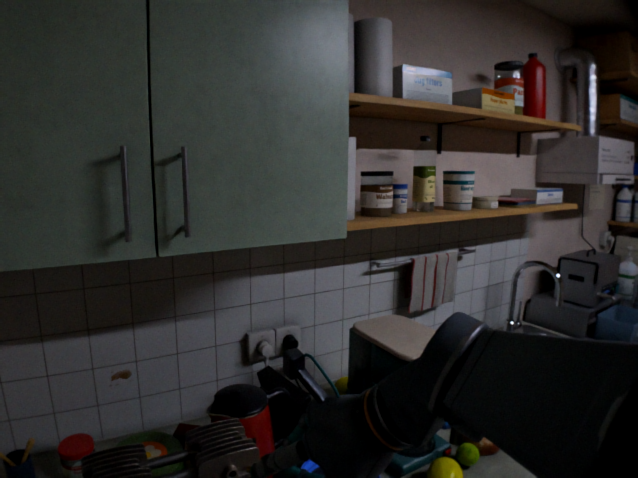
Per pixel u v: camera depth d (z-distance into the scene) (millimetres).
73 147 567
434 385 257
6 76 516
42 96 540
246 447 584
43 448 880
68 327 879
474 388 188
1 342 819
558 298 1279
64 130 559
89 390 915
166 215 639
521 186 1564
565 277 1539
